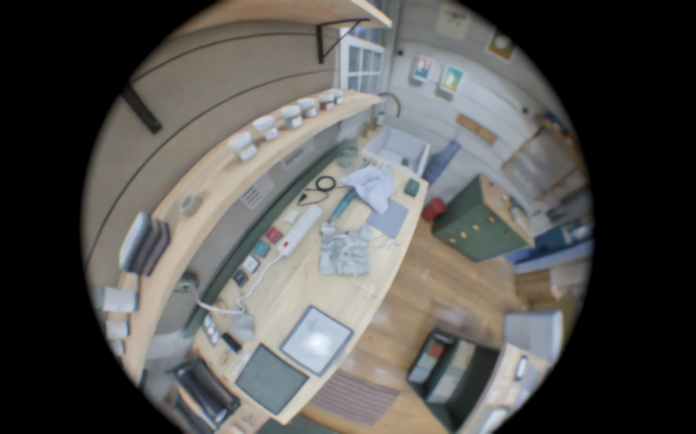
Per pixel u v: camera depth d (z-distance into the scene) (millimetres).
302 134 238
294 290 471
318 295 465
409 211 616
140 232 83
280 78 246
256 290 465
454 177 1092
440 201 1349
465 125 652
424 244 1460
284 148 222
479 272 1250
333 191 669
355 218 601
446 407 326
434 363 759
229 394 250
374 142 906
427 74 500
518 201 683
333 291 471
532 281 793
